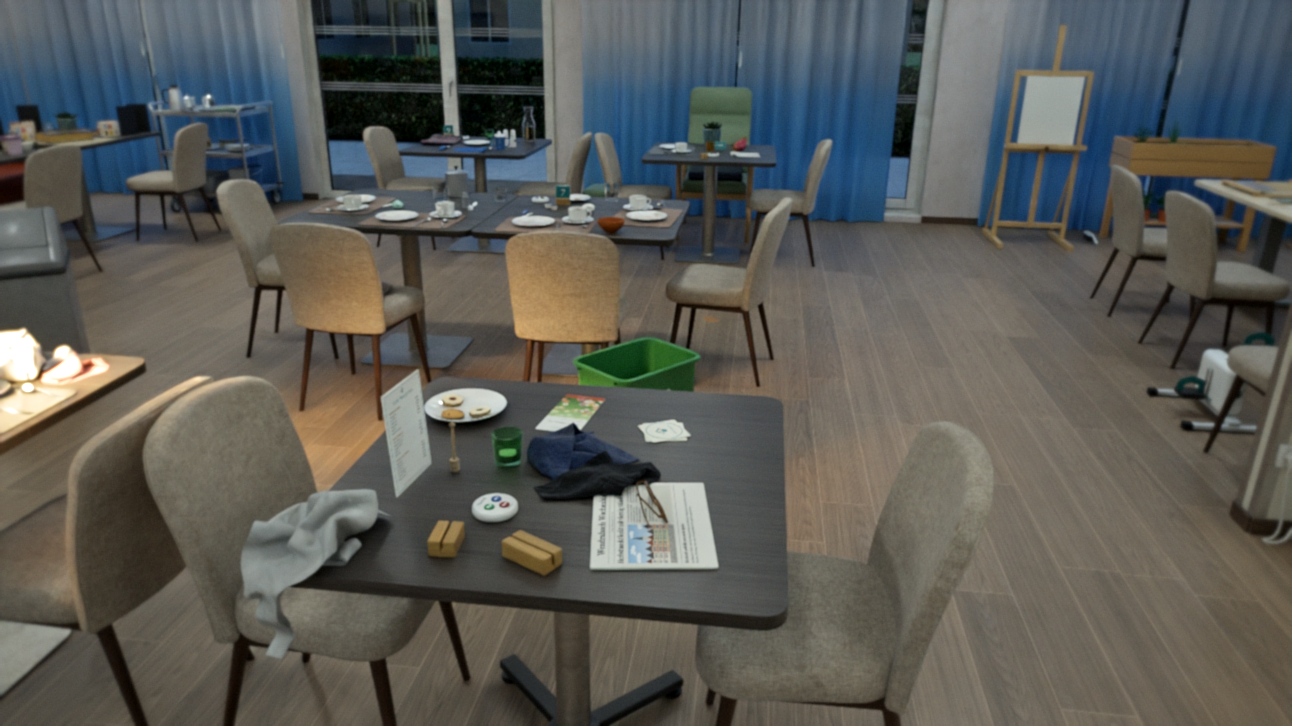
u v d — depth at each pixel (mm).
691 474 1866
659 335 4959
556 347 4727
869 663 1751
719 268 4489
